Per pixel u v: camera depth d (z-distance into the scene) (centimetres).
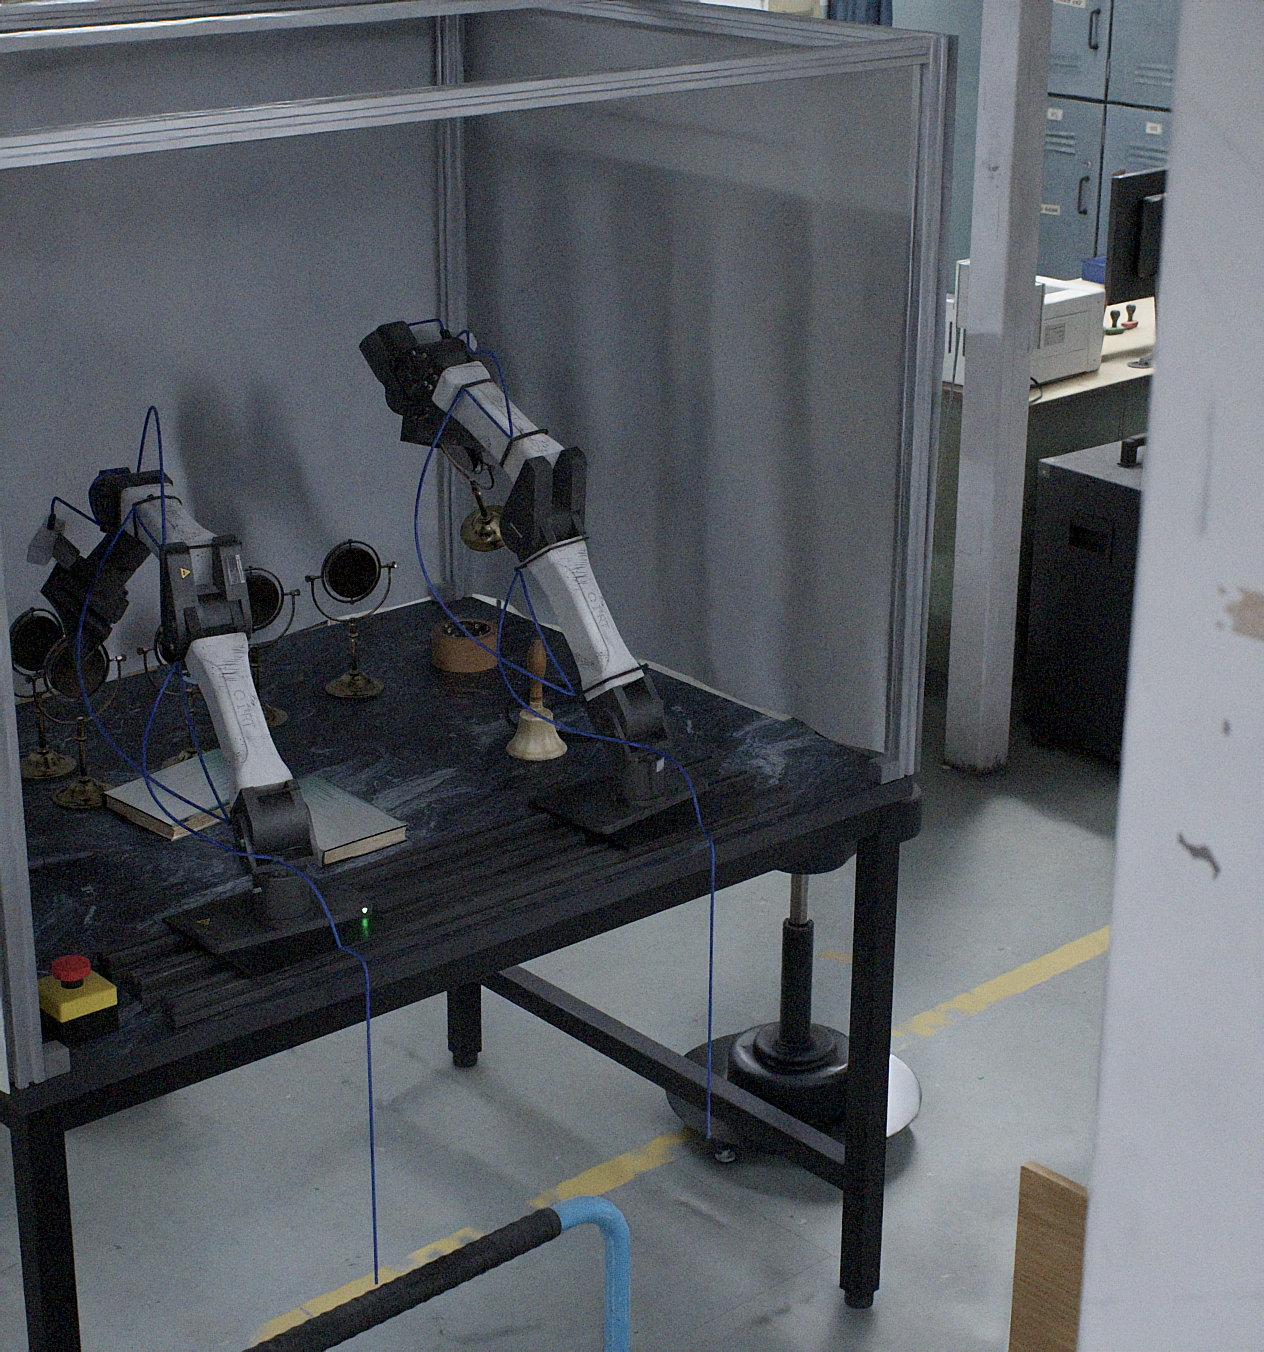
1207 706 98.2
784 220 348.1
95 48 354.5
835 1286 382.5
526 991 422.4
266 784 294.8
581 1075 440.7
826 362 346.2
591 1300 378.8
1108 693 559.8
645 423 379.4
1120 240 595.5
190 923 297.7
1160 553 98.1
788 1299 379.3
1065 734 572.4
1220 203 92.6
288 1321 373.3
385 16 328.1
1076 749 579.7
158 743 358.7
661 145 362.2
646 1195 405.5
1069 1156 417.2
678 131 358.8
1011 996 468.7
